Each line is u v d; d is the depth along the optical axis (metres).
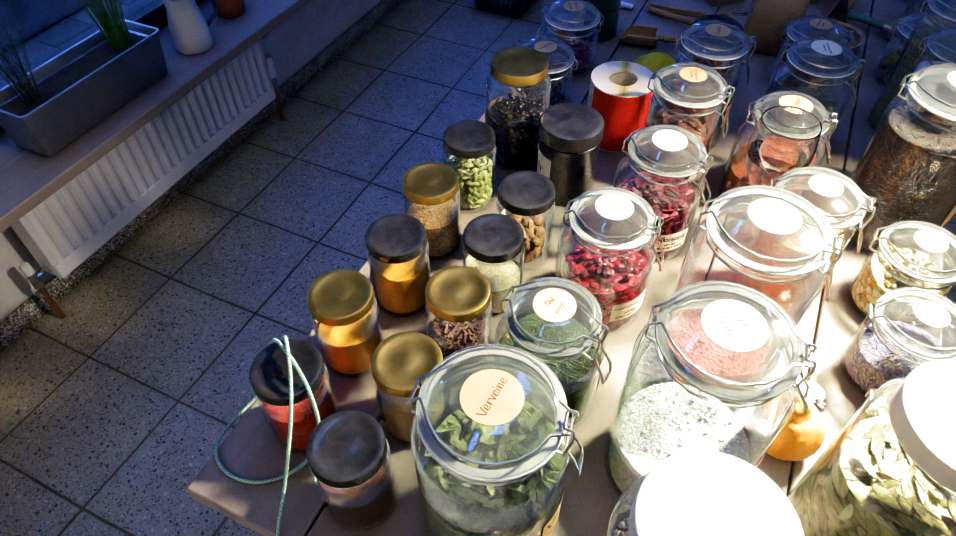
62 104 1.534
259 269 1.930
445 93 2.518
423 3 2.989
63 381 1.681
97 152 1.591
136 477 1.511
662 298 0.870
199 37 1.834
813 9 1.380
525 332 0.640
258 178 2.198
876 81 1.202
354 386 0.784
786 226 0.619
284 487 0.658
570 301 0.655
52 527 1.437
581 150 0.908
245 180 2.191
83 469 1.525
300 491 0.700
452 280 0.742
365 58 2.685
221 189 2.162
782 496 0.449
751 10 1.216
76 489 1.493
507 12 2.887
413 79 2.582
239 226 2.048
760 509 0.444
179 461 1.536
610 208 0.743
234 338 1.767
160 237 2.019
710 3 1.391
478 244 0.778
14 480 1.508
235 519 0.698
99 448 1.559
